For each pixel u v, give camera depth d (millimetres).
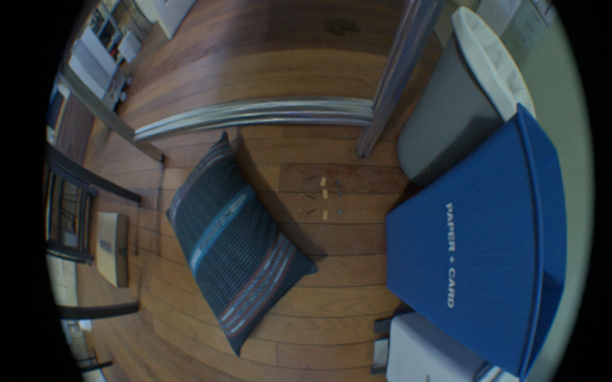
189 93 683
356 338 473
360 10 814
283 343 469
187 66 736
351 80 675
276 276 404
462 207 195
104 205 547
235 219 421
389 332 474
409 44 206
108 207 546
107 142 667
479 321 125
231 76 691
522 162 83
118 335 358
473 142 265
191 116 397
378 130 437
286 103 396
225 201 429
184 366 412
